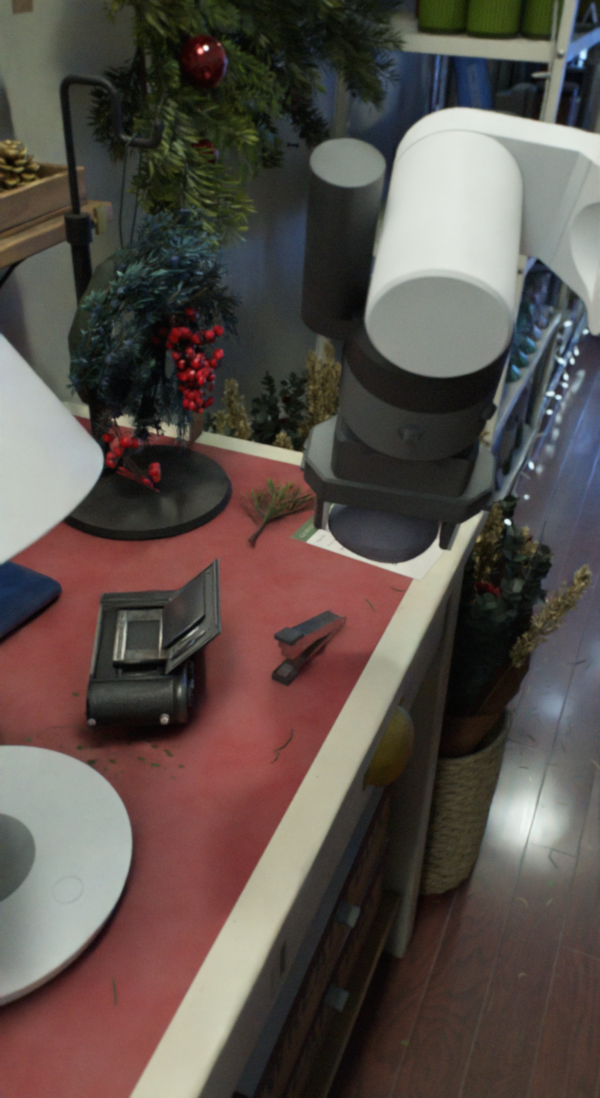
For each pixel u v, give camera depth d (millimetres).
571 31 1418
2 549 368
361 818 1032
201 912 562
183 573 848
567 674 1867
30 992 518
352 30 1346
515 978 1328
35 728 683
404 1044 1245
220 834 610
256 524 919
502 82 2994
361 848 1014
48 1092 474
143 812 623
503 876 1469
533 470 2556
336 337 497
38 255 1068
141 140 767
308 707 709
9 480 376
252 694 719
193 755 666
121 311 794
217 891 574
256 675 737
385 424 512
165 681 673
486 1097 1193
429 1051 1240
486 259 403
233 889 576
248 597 821
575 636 1967
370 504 602
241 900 570
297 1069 994
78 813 598
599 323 454
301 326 1877
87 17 1052
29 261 1055
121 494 929
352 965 1166
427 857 1377
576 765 1667
